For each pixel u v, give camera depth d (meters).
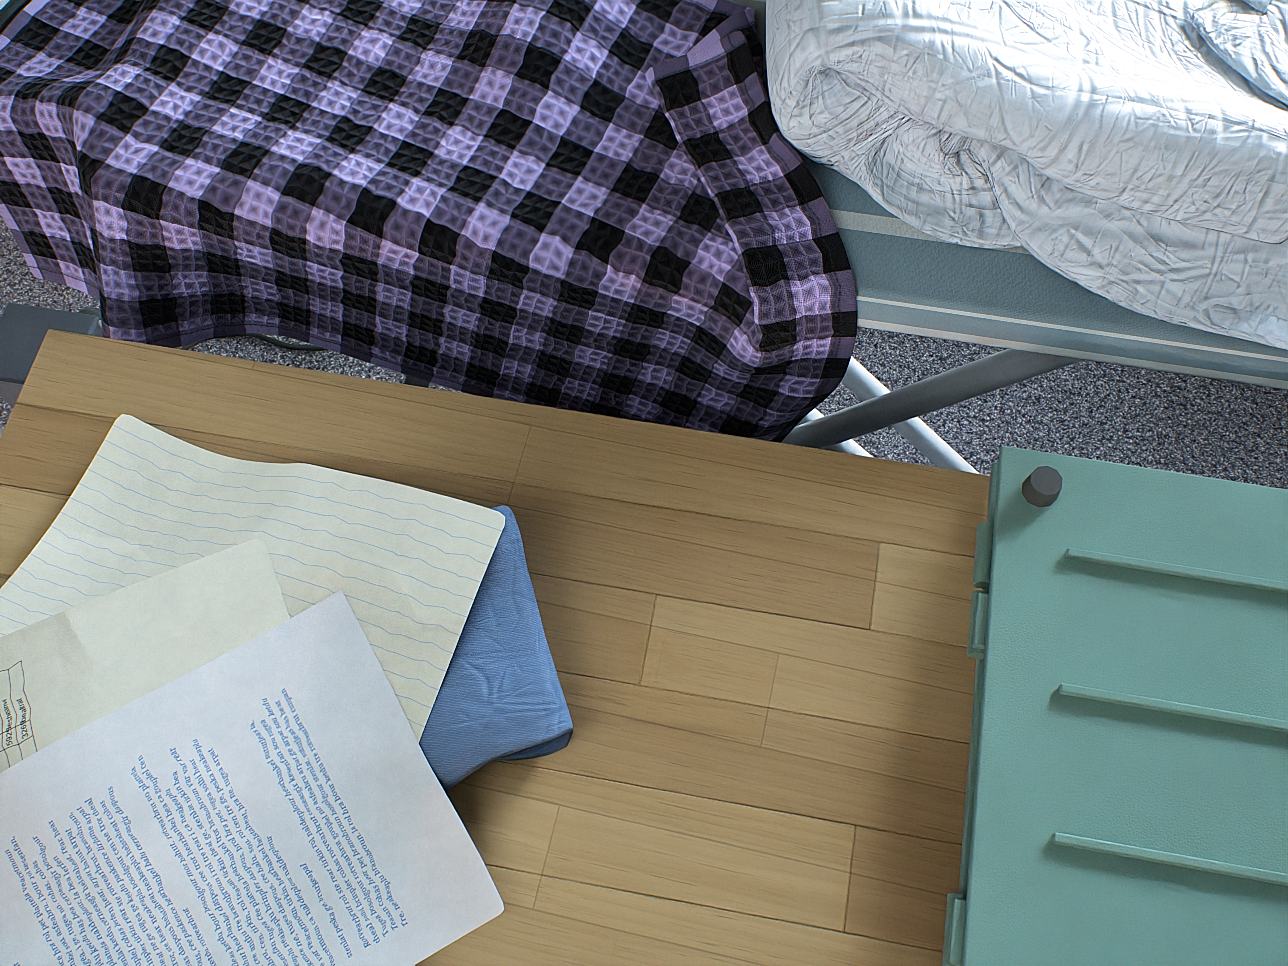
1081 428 1.569
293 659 0.528
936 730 0.541
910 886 0.515
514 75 0.637
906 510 0.585
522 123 0.633
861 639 0.559
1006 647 0.524
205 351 1.634
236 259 0.654
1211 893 0.482
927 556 0.575
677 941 0.507
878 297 0.596
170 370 0.622
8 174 0.702
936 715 0.544
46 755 0.508
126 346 0.628
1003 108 0.553
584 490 0.591
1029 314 0.590
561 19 0.642
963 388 0.797
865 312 0.601
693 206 0.614
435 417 0.609
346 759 0.517
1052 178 0.577
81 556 0.575
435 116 0.639
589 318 0.642
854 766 0.535
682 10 0.666
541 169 0.624
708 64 0.629
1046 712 0.512
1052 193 0.590
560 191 0.618
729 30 0.644
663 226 0.608
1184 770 0.502
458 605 0.528
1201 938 0.475
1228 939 0.475
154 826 0.506
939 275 0.599
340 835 0.513
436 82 0.647
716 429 0.713
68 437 0.607
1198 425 1.569
